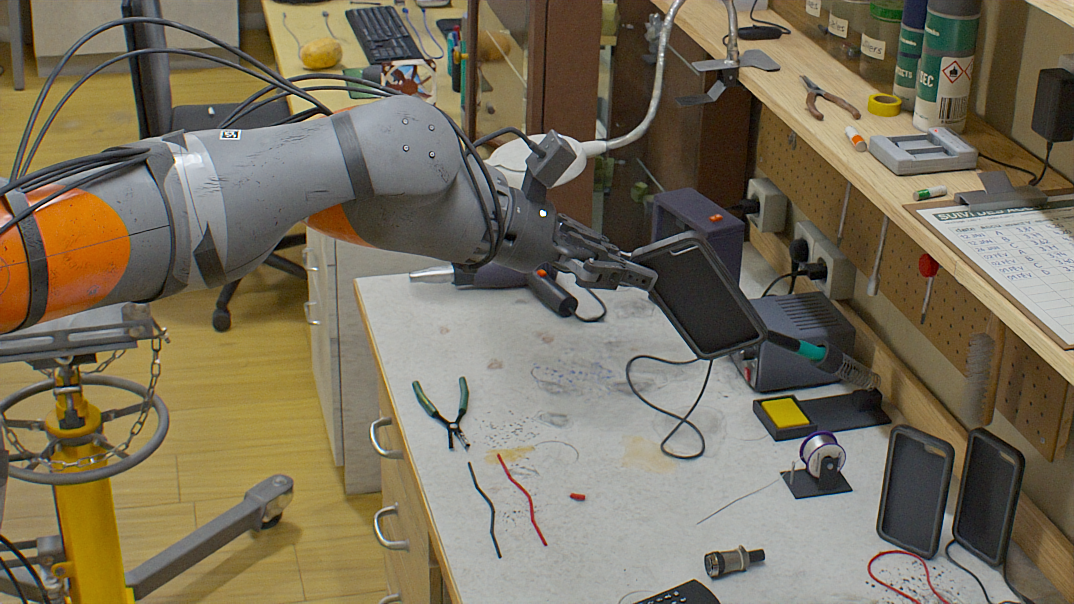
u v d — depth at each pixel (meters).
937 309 1.934
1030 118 1.764
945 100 1.760
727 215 2.241
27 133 1.093
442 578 2.003
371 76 3.413
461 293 2.299
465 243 1.363
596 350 2.169
